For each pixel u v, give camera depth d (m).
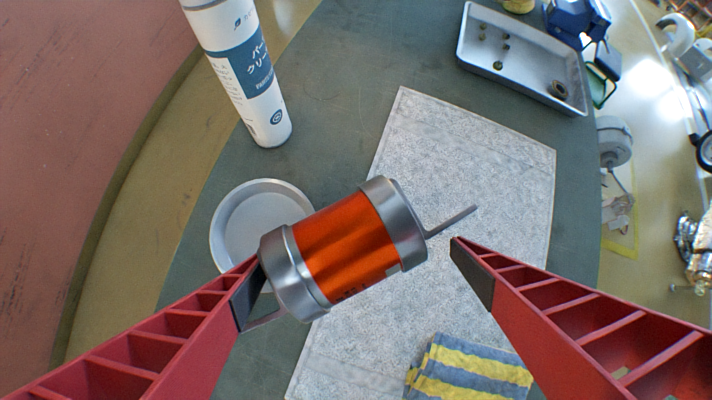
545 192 0.414
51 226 0.770
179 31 1.221
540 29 0.579
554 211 0.408
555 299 0.065
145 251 1.095
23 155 0.587
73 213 0.891
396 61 0.494
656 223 1.262
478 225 0.390
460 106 0.466
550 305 0.066
